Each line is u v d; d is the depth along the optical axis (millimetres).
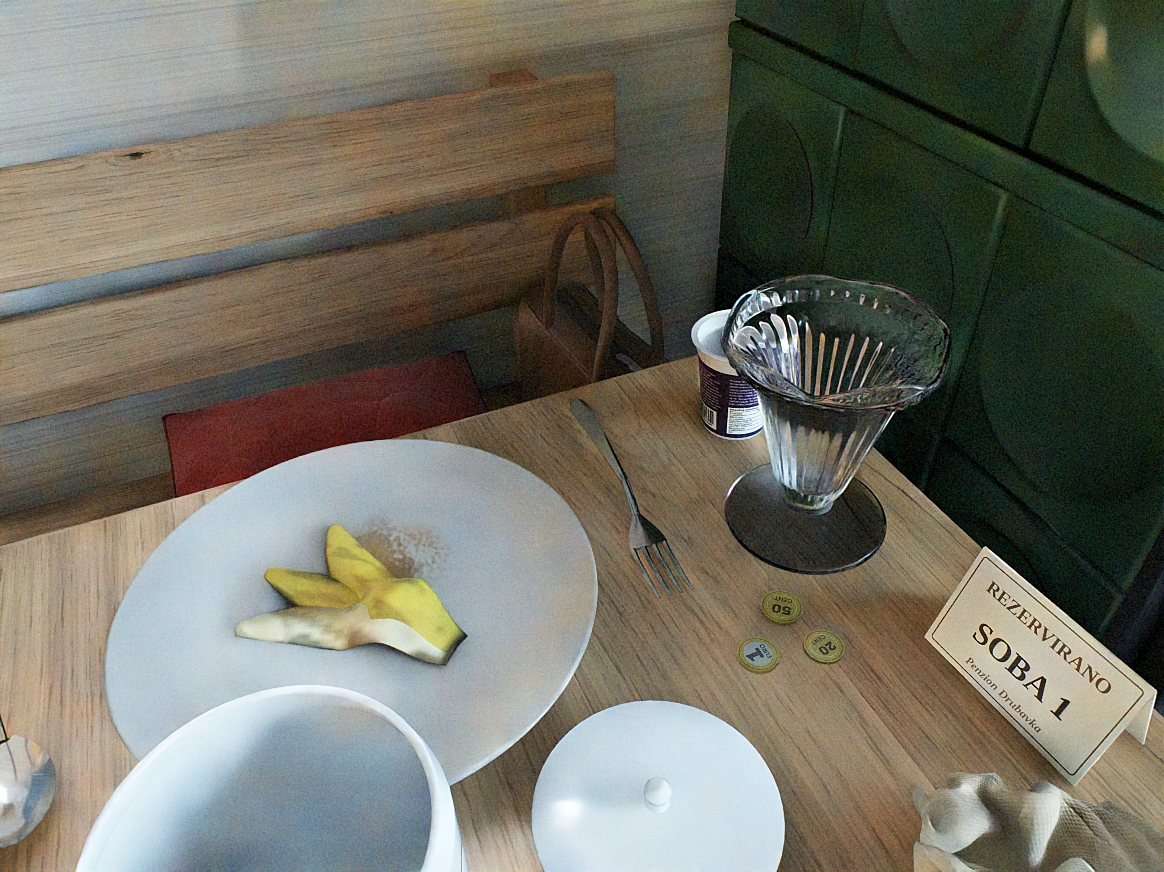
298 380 1098
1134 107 587
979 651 464
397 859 386
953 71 715
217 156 826
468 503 572
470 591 518
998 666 455
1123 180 604
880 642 491
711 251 1228
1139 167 591
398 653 486
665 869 385
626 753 428
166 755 310
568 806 410
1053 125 644
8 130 828
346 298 960
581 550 519
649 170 1115
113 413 1030
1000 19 669
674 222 1176
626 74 1029
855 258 913
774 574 532
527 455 624
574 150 961
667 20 1010
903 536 552
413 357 1143
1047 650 433
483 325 1155
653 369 700
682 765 421
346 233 1012
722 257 1167
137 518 587
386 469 593
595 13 974
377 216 920
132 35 822
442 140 899
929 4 732
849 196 882
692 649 491
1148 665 738
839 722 453
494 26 941
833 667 479
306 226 897
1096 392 685
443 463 592
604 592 525
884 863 398
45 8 785
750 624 503
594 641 498
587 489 595
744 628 501
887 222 856
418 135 887
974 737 444
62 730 464
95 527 582
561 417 657
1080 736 419
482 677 471
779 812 407
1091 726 415
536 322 940
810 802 421
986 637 460
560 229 850
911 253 839
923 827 385
